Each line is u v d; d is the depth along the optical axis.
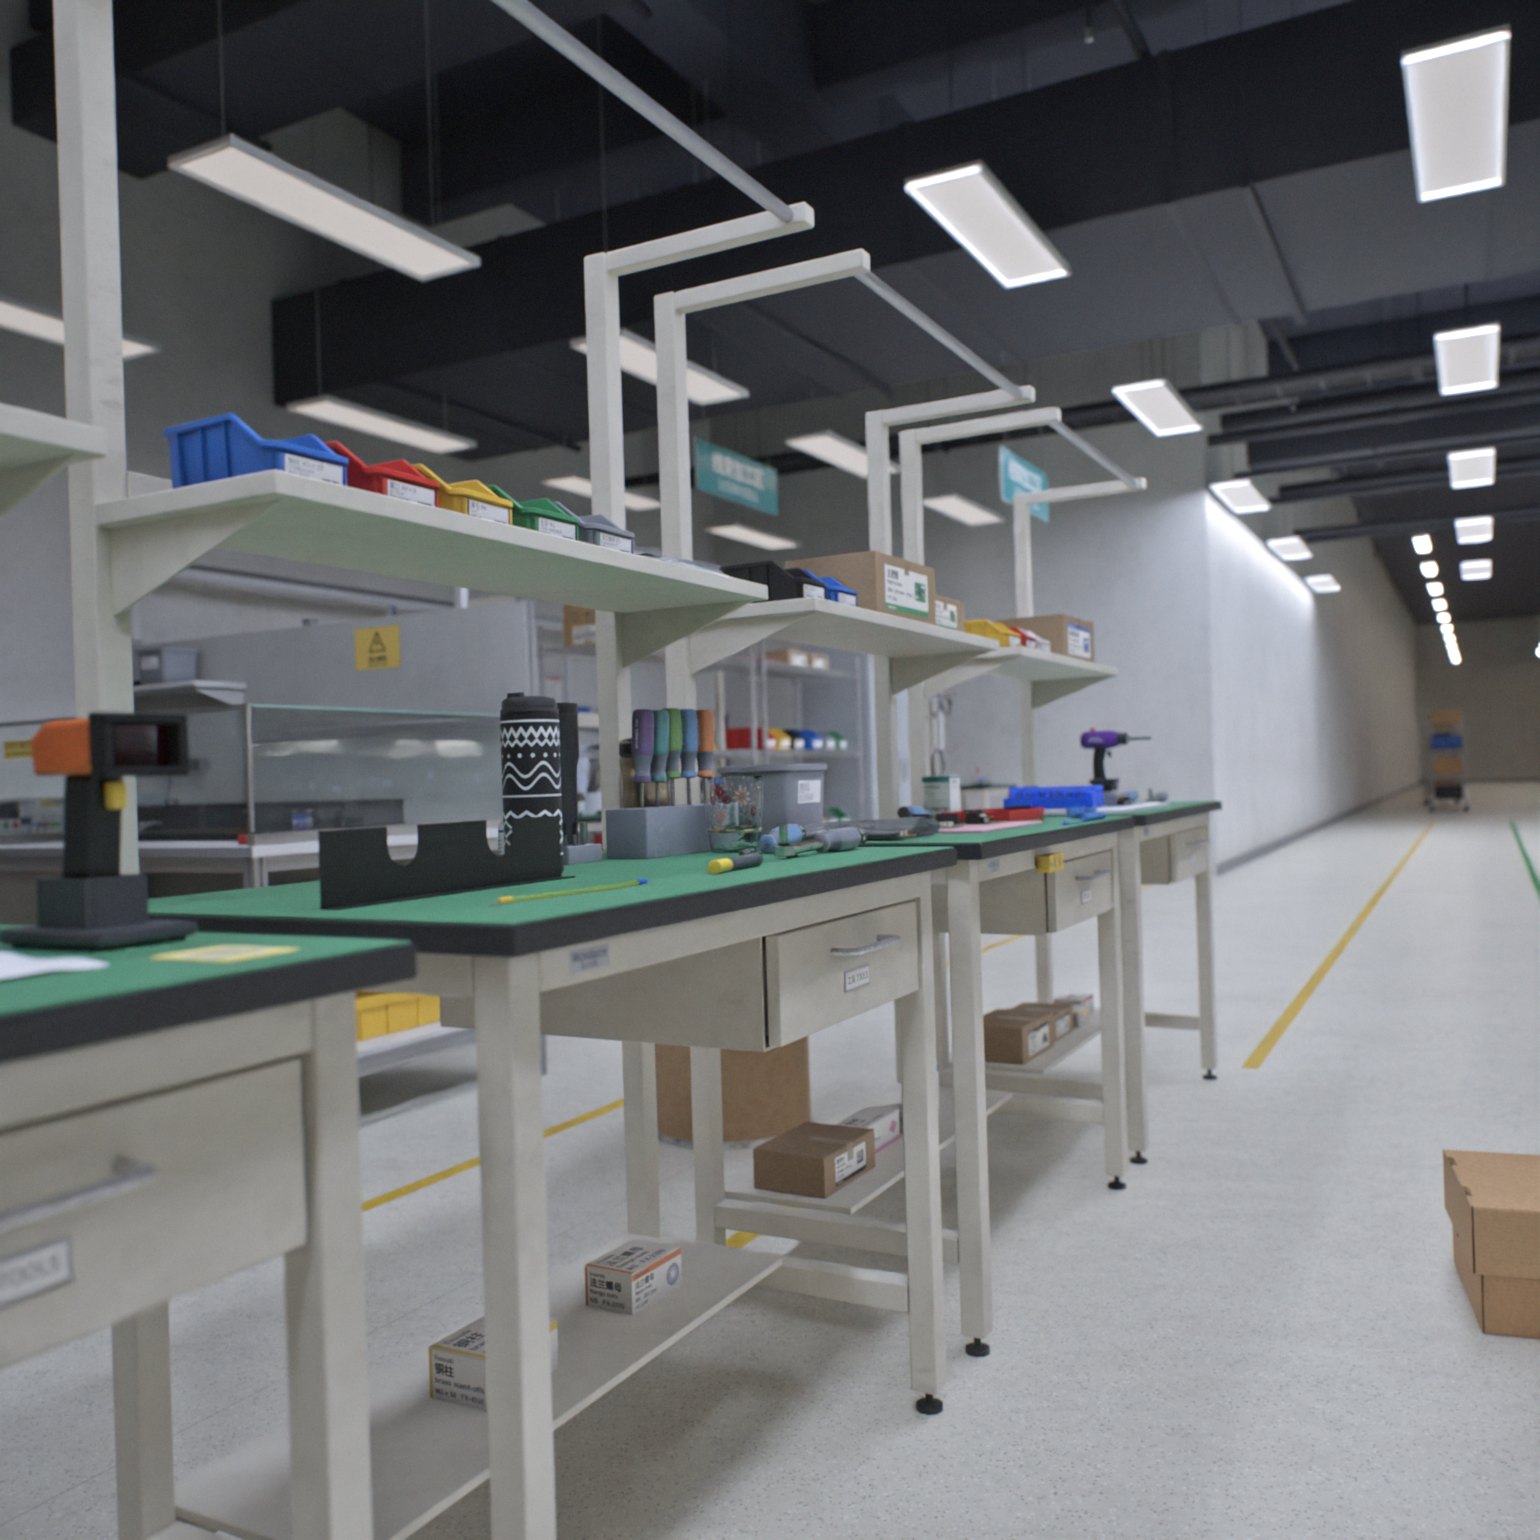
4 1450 1.869
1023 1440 1.807
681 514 2.302
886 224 6.301
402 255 5.223
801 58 7.611
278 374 8.213
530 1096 1.104
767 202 1.901
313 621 4.609
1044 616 3.580
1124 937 3.049
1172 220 5.869
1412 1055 4.067
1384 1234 2.546
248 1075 0.861
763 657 6.774
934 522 11.853
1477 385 8.019
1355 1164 2.992
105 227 1.343
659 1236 2.135
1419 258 6.407
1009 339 7.421
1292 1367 2.000
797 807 2.340
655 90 8.285
